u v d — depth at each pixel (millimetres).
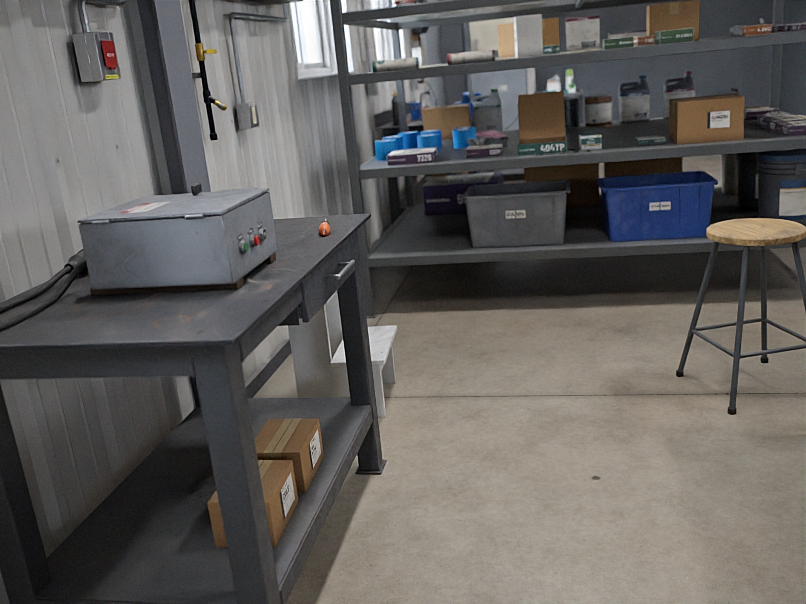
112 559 1844
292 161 4018
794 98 10390
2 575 1727
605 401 2977
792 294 3953
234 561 1597
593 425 2799
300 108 4175
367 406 2537
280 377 3531
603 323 3808
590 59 3651
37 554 1746
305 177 4175
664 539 2125
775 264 4479
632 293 4216
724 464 2463
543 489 2424
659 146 3779
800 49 10067
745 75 11083
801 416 2717
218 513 1820
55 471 2036
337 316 3270
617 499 2332
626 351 3437
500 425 2869
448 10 3700
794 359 3184
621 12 11128
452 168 3924
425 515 2348
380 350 3024
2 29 1926
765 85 11075
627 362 3318
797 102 10269
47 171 2068
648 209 3898
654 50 3589
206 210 1681
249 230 1794
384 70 3974
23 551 1702
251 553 1583
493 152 4015
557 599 1935
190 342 1414
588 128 4907
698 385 3035
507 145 4433
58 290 1780
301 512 1963
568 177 4914
